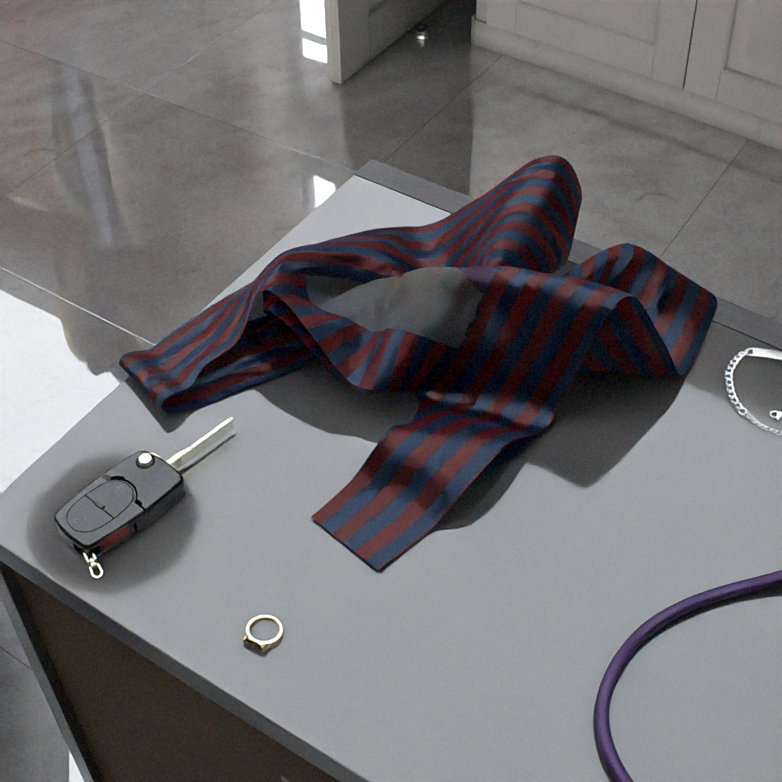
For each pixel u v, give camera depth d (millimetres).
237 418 775
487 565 695
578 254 875
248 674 650
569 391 784
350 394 787
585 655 653
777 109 2518
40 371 2185
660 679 641
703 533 705
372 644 661
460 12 3004
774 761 605
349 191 929
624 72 2702
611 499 724
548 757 612
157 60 2885
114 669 756
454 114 2697
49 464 752
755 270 2329
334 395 786
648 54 2619
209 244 2412
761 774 600
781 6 2364
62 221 2475
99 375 2175
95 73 2856
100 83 2825
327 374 799
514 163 2570
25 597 772
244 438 763
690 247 2377
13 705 1726
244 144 2638
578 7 2648
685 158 2576
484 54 2867
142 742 823
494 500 726
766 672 641
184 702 717
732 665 645
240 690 643
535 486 733
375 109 2717
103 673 775
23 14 3068
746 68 2507
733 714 625
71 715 881
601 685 633
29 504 731
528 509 721
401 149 2611
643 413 770
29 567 703
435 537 709
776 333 816
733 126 2625
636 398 779
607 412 771
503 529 712
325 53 2883
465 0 3045
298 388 791
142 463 731
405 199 921
